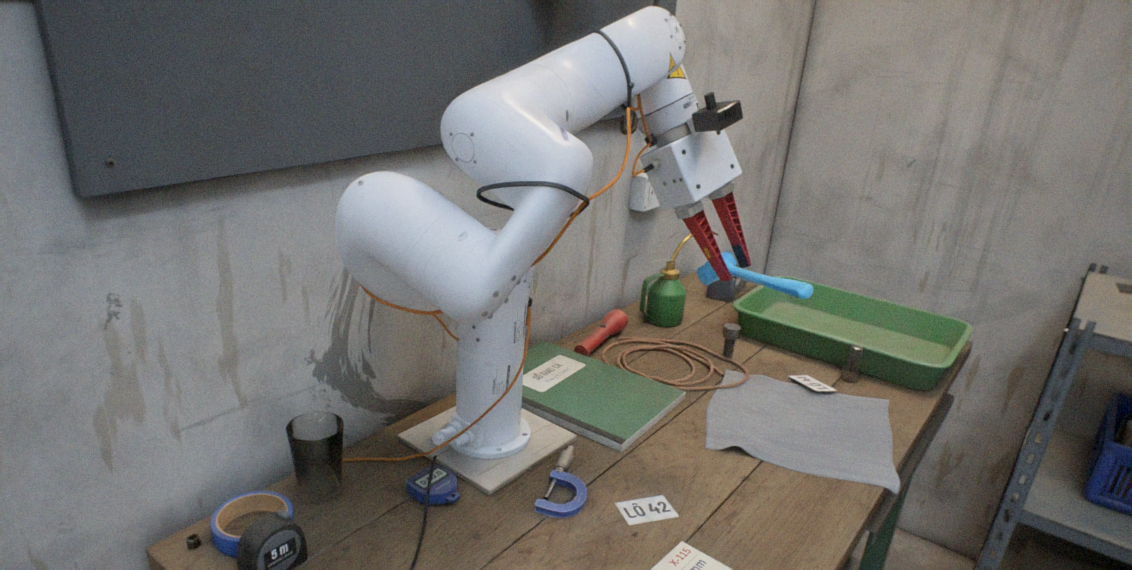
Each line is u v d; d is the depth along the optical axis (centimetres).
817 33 198.3
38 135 64.8
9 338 67.8
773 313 156.4
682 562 84.3
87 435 76.1
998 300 188.7
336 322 98.1
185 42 70.1
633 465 102.1
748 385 125.6
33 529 74.6
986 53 175.4
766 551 86.8
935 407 124.0
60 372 72.2
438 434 99.2
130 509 82.4
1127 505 148.8
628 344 139.3
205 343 83.7
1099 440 167.2
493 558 84.0
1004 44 172.6
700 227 91.4
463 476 96.9
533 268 94.0
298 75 80.5
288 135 81.7
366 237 63.8
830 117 202.3
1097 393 180.6
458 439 98.9
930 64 183.4
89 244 70.8
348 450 102.6
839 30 194.6
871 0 187.7
